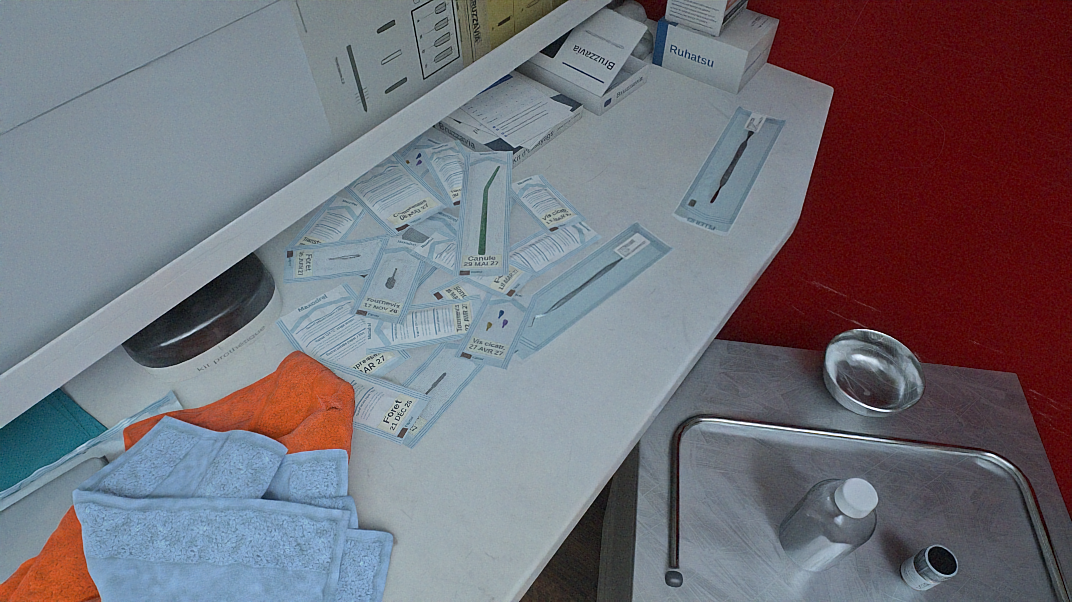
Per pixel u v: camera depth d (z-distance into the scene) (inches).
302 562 18.29
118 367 24.39
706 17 33.73
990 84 30.97
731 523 25.67
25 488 20.91
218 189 20.98
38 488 19.93
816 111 34.34
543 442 22.40
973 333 40.39
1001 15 28.93
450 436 22.55
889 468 27.08
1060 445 41.57
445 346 24.84
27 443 22.11
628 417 22.99
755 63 35.37
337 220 28.93
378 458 22.05
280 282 27.01
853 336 29.46
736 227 28.92
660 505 26.14
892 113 34.85
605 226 28.99
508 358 23.65
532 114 32.74
